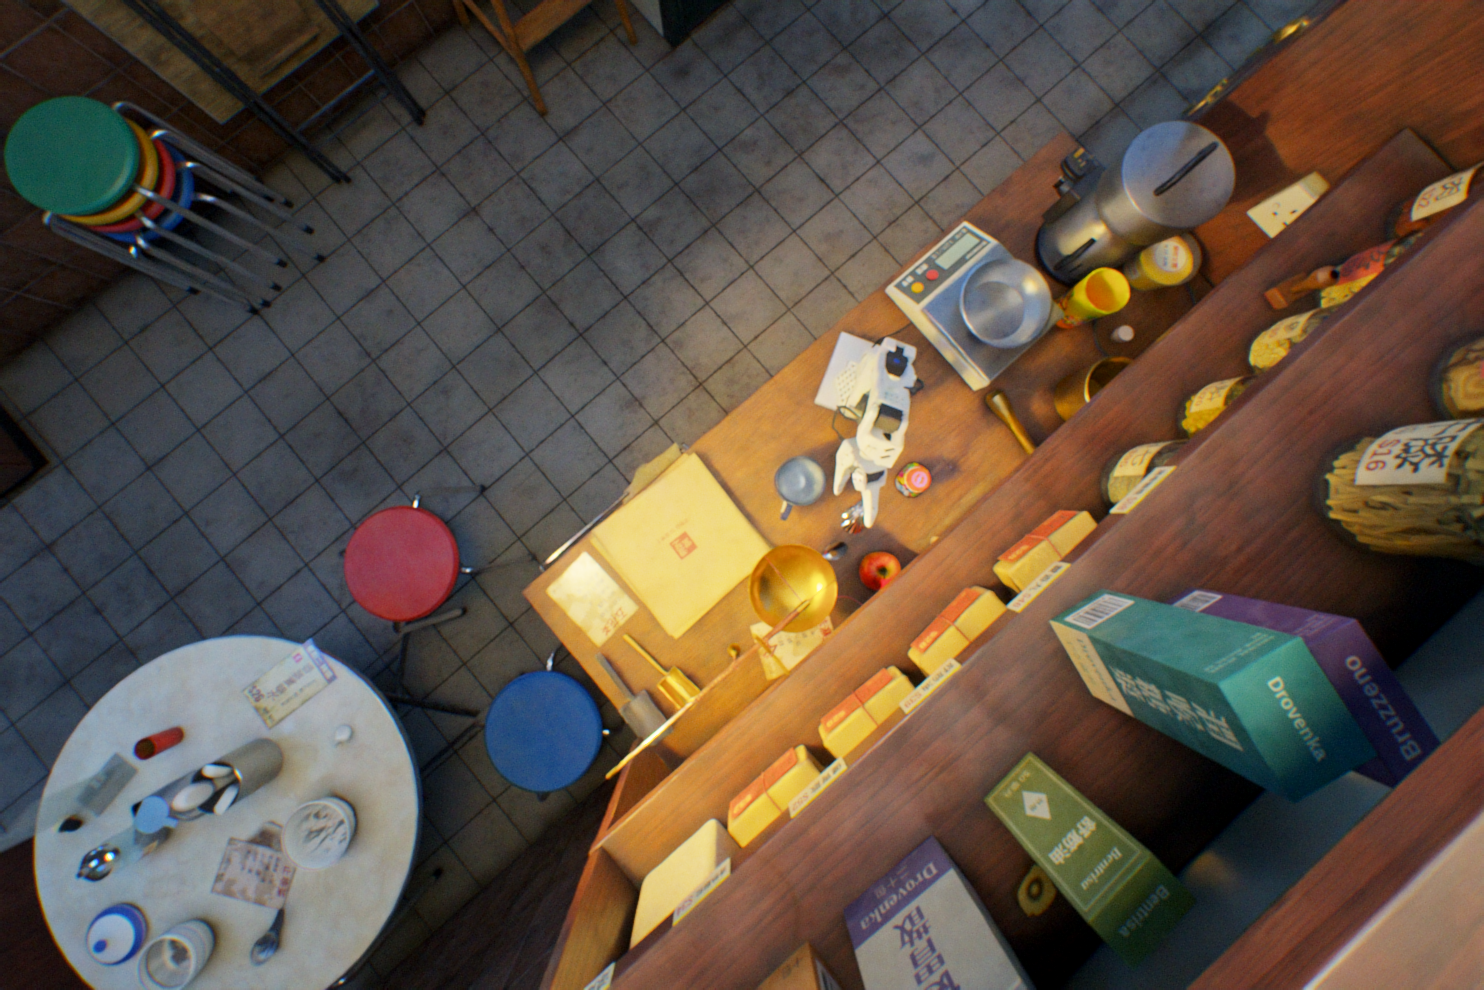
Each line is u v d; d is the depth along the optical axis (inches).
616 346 79.41
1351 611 17.97
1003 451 44.43
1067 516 27.58
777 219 80.90
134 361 79.04
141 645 76.07
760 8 83.42
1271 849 16.29
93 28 58.77
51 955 58.74
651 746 42.63
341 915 46.21
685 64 82.70
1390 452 16.39
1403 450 16.11
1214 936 15.59
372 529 59.82
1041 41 83.15
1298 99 33.65
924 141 81.89
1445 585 18.04
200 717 47.37
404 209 80.87
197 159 74.17
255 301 75.64
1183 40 83.21
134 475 77.82
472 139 81.71
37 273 72.62
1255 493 18.24
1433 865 6.90
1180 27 83.36
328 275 80.09
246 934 46.09
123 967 45.90
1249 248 41.42
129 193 58.73
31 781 74.73
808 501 41.27
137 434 78.26
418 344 79.35
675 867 26.13
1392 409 18.47
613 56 82.76
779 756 28.19
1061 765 17.57
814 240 80.68
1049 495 29.23
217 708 47.43
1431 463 15.32
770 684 43.01
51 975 57.82
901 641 28.64
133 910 45.93
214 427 78.37
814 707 28.38
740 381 79.08
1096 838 13.76
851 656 28.58
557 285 80.06
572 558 43.69
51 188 56.84
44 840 46.62
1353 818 15.61
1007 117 82.23
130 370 78.94
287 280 80.01
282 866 46.42
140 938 45.70
